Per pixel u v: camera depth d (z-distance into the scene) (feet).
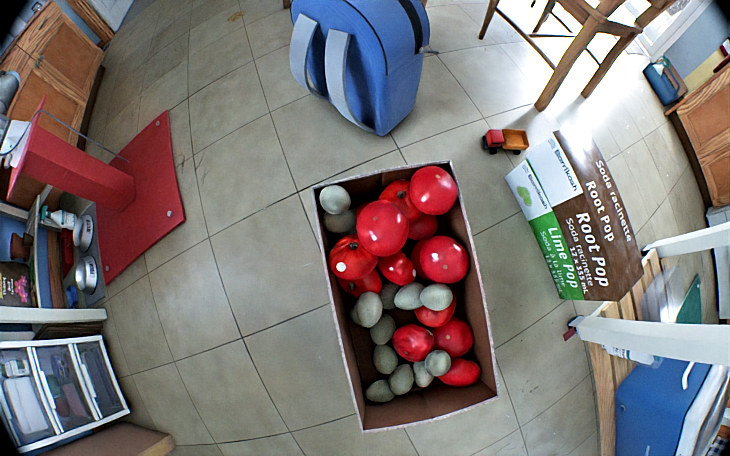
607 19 0.964
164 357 2.017
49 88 1.286
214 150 2.391
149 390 1.936
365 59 1.400
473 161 2.301
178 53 2.772
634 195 2.218
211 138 2.420
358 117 2.196
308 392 1.975
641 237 2.122
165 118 2.467
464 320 2.057
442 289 1.694
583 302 2.036
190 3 3.133
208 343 2.053
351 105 2.087
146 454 1.311
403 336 1.782
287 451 1.856
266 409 1.941
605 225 1.344
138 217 2.243
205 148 2.401
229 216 2.259
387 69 1.409
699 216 2.126
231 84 2.550
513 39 2.630
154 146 2.398
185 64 2.697
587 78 2.538
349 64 1.563
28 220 1.414
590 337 1.589
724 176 1.341
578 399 1.843
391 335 1.889
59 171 1.124
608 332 1.354
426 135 2.353
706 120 1.424
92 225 2.269
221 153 2.380
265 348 2.047
